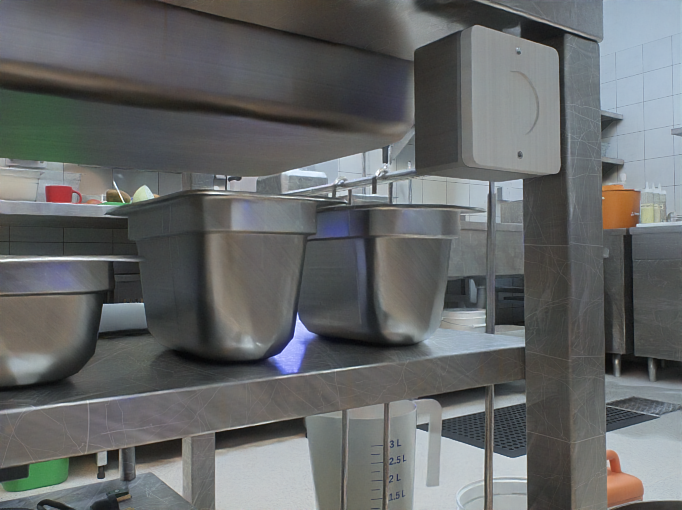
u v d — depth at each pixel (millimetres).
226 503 1857
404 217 421
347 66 463
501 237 3188
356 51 466
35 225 2453
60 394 293
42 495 837
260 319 366
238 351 365
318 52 448
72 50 355
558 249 429
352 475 926
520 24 412
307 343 472
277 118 440
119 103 385
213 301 359
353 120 472
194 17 394
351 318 455
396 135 503
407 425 954
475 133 375
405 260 428
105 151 542
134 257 308
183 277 377
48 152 545
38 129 453
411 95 502
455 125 385
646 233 3607
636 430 2619
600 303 440
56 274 296
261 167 640
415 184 3728
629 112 4431
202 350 372
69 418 277
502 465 2183
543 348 439
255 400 330
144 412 296
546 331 437
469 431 2586
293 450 2378
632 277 3805
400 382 386
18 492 1961
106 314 693
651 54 4304
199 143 510
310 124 457
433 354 410
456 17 400
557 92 421
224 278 356
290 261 375
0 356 289
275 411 336
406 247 428
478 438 2476
